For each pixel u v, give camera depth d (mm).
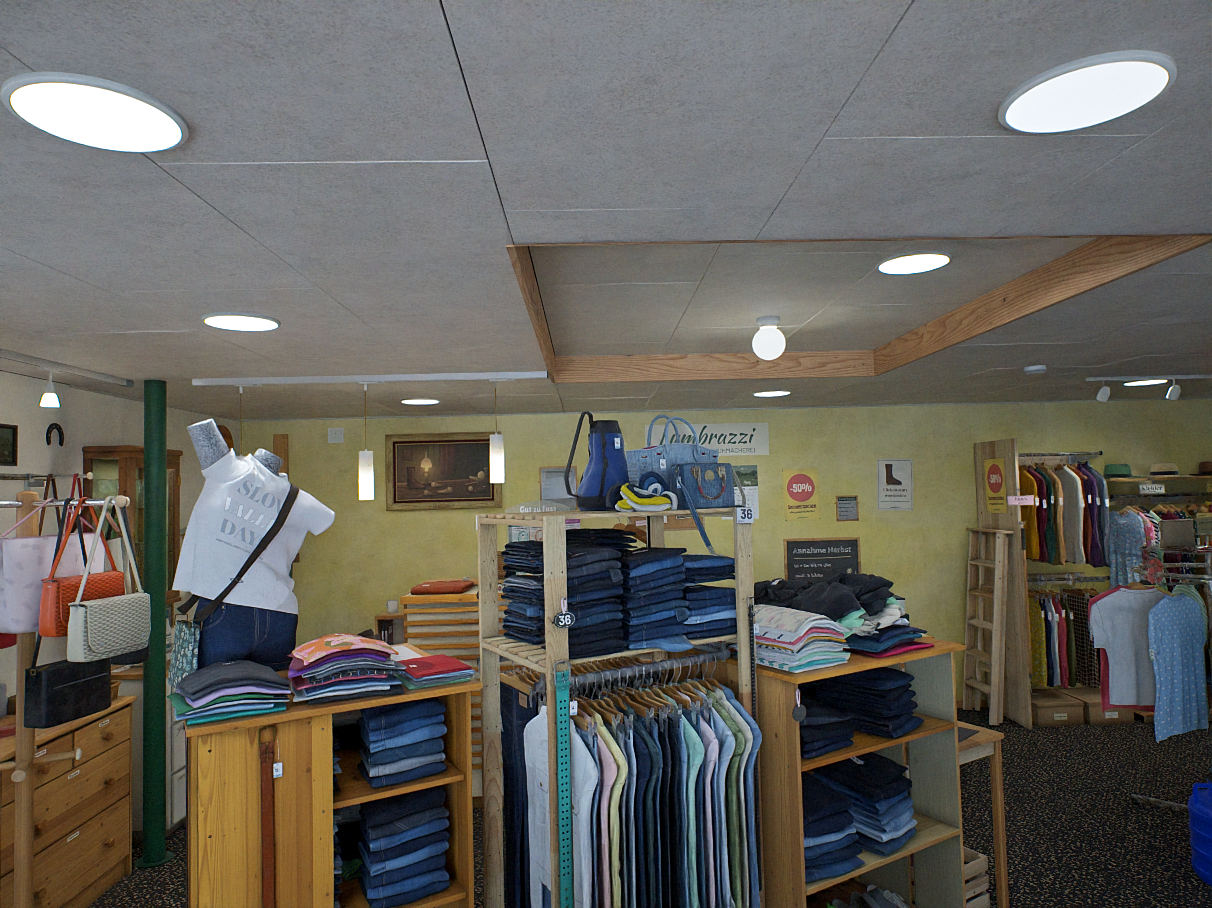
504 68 1172
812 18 1067
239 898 2143
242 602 2560
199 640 2522
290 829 2219
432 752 2502
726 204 1758
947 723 2876
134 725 4152
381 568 6091
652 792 2264
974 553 6150
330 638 2472
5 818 2994
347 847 2752
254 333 2972
